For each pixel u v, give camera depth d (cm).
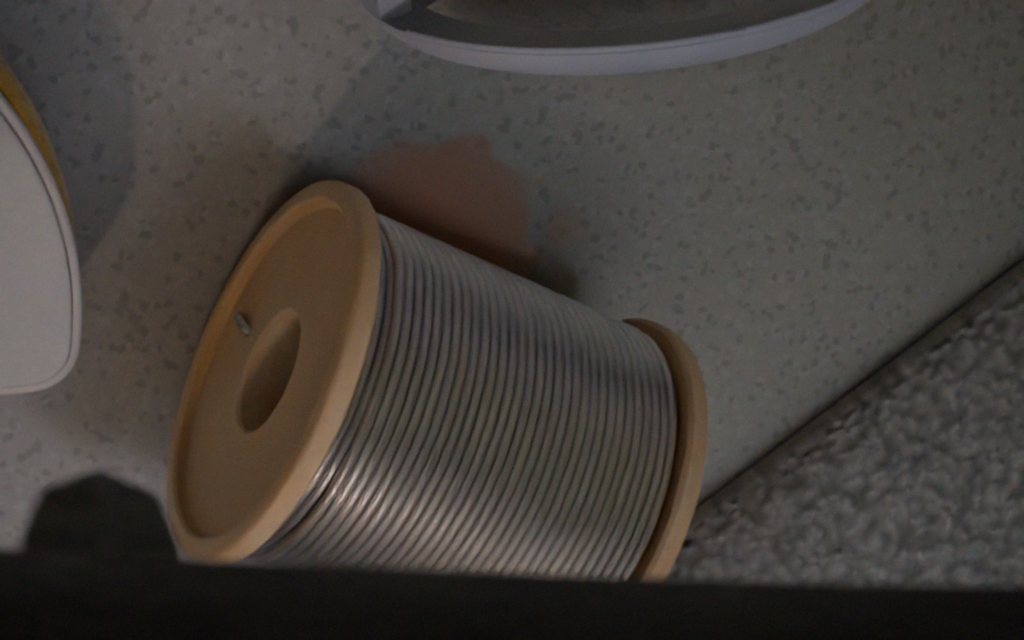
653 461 28.9
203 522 28.9
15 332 27.6
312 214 29.7
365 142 31.1
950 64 33.6
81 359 31.1
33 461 31.5
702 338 34.2
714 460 35.3
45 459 31.5
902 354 35.5
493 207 32.1
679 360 30.1
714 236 33.5
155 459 32.1
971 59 33.7
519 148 31.9
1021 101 34.3
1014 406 36.2
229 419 29.5
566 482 28.2
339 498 27.1
